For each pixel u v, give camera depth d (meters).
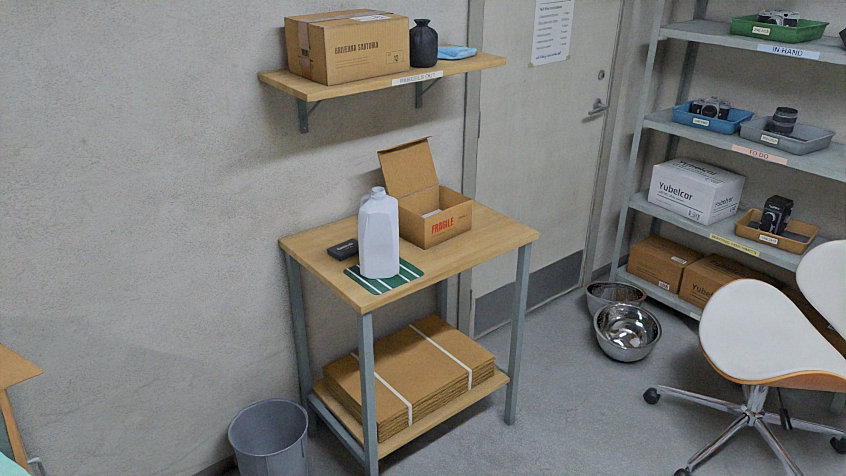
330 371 2.081
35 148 1.383
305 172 1.842
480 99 2.186
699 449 2.186
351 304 1.589
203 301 1.788
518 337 2.091
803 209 2.528
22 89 1.327
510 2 2.105
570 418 2.310
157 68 1.478
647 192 2.875
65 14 1.326
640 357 2.540
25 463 1.042
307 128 1.784
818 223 2.499
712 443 2.056
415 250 1.807
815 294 2.117
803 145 2.206
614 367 2.568
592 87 2.565
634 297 2.857
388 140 1.995
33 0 1.283
